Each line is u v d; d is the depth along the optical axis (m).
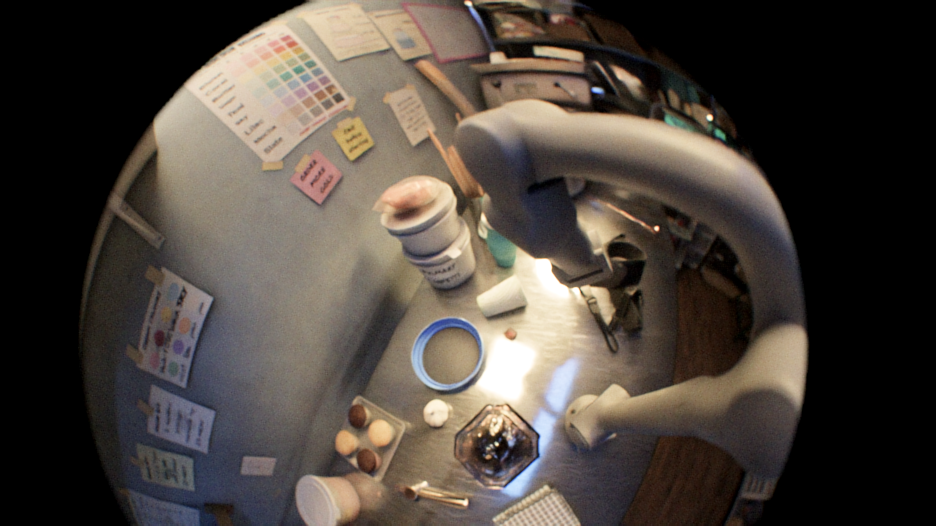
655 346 0.392
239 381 0.375
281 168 0.295
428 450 0.508
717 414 0.050
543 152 0.089
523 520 0.333
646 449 0.328
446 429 0.512
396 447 0.522
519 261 0.603
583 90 0.363
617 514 0.298
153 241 0.117
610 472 0.346
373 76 0.298
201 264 0.238
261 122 0.191
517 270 0.595
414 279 0.811
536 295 0.551
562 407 0.440
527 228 0.155
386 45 0.225
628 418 0.186
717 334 0.842
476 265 0.648
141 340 0.137
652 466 0.848
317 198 0.401
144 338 0.145
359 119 0.366
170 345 0.207
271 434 0.475
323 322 0.549
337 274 0.538
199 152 0.118
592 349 0.456
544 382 0.473
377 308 0.705
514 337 0.524
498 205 0.165
